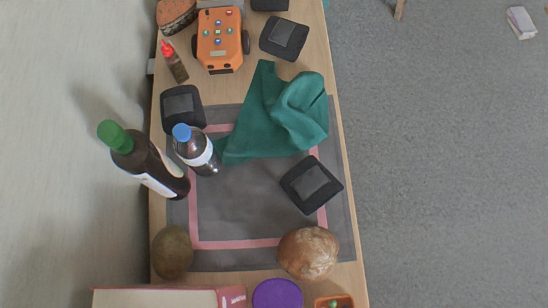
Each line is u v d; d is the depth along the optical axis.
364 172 1.435
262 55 0.829
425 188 1.392
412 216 1.332
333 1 1.888
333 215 0.645
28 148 0.362
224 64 0.761
